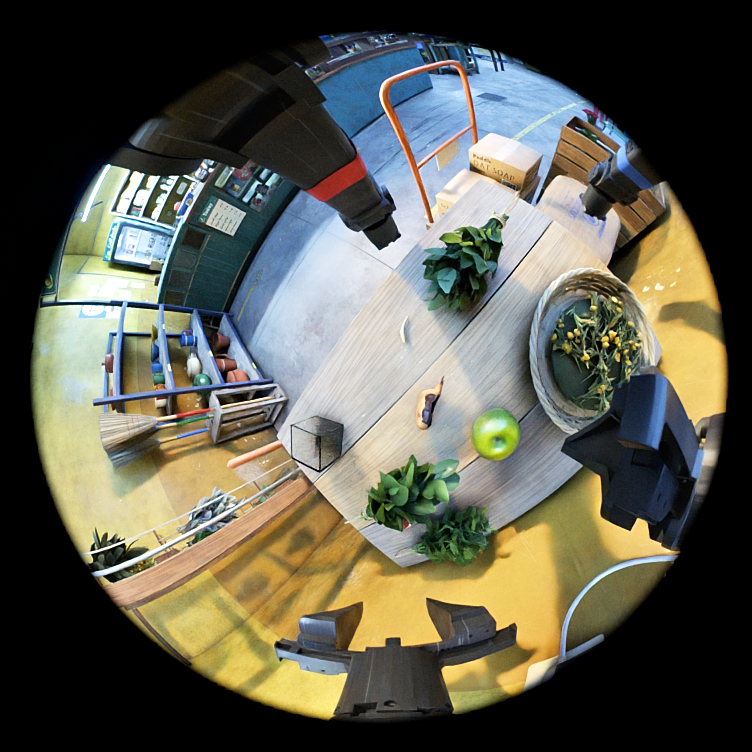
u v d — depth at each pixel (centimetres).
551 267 20.8
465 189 51.5
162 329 95.0
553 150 46.2
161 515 48.4
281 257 149.1
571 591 6.6
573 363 18.8
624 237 27.4
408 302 30.9
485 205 23.4
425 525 32.4
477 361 27.4
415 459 30.5
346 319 126.1
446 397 29.7
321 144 6.0
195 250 108.2
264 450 48.1
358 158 8.7
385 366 33.3
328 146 6.4
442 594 21.5
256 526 29.8
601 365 15.6
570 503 18.5
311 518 119.1
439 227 27.3
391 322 32.3
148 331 109.7
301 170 7.7
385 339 33.0
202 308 155.6
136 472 50.2
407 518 23.6
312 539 105.1
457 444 29.4
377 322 33.3
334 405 38.2
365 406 35.4
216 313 164.6
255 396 174.5
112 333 68.7
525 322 23.9
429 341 30.1
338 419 38.1
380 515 25.3
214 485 88.3
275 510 36.0
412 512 25.1
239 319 180.6
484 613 5.9
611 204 9.1
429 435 31.2
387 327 32.6
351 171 9.8
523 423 25.0
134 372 81.0
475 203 24.0
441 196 55.7
